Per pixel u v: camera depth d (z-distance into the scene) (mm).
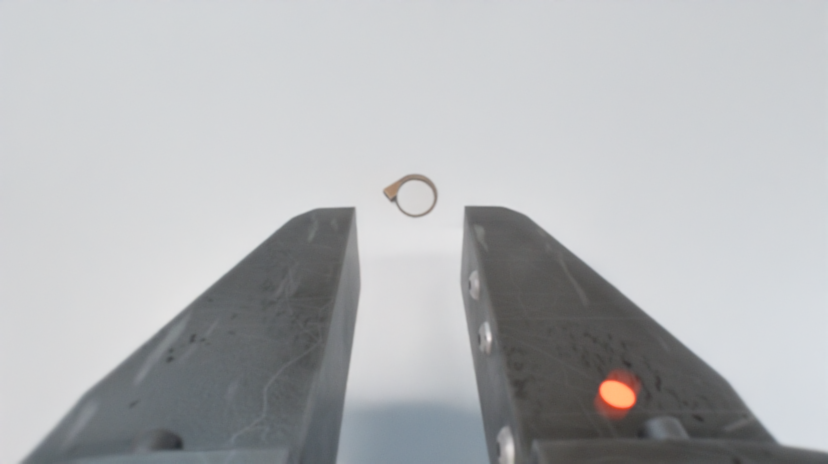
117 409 65
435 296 205
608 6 241
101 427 62
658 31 239
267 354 73
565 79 231
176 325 79
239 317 81
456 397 197
